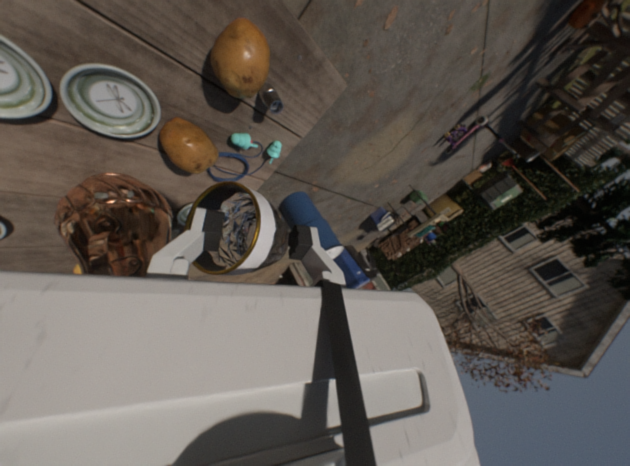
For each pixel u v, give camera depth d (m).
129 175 0.396
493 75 2.212
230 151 0.459
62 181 0.351
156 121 0.324
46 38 0.231
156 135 0.363
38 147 0.302
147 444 0.059
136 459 0.057
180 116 0.356
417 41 1.437
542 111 3.770
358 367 0.091
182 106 0.346
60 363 0.059
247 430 0.068
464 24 1.508
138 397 0.061
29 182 0.330
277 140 0.495
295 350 0.085
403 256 6.761
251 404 0.072
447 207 5.572
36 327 0.061
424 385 0.100
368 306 0.112
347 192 2.814
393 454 0.078
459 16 1.434
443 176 4.347
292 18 0.321
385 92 1.678
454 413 0.096
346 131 1.831
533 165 5.199
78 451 0.054
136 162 0.383
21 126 0.277
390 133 2.175
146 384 0.064
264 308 0.090
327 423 0.078
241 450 0.065
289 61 0.368
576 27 2.010
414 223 6.041
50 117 0.283
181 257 0.102
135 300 0.074
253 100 0.393
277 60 0.358
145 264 0.315
